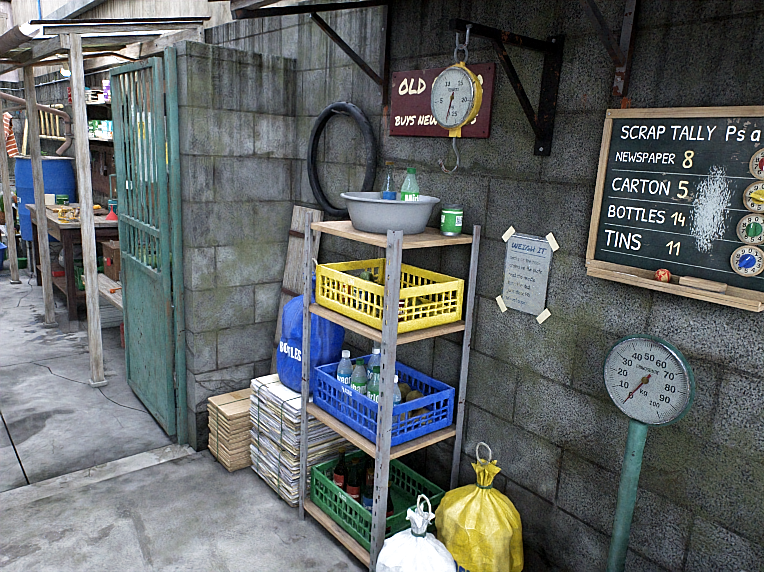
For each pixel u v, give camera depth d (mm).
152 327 3093
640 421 1568
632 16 1536
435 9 2105
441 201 2185
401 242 1816
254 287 2950
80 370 3872
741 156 1388
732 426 1482
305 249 2201
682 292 1464
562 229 1797
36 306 5220
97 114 5603
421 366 2375
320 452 2555
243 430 2777
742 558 1500
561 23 1726
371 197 2227
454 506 1954
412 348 2406
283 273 3042
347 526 2247
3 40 3352
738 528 1499
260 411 2645
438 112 1573
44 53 3457
